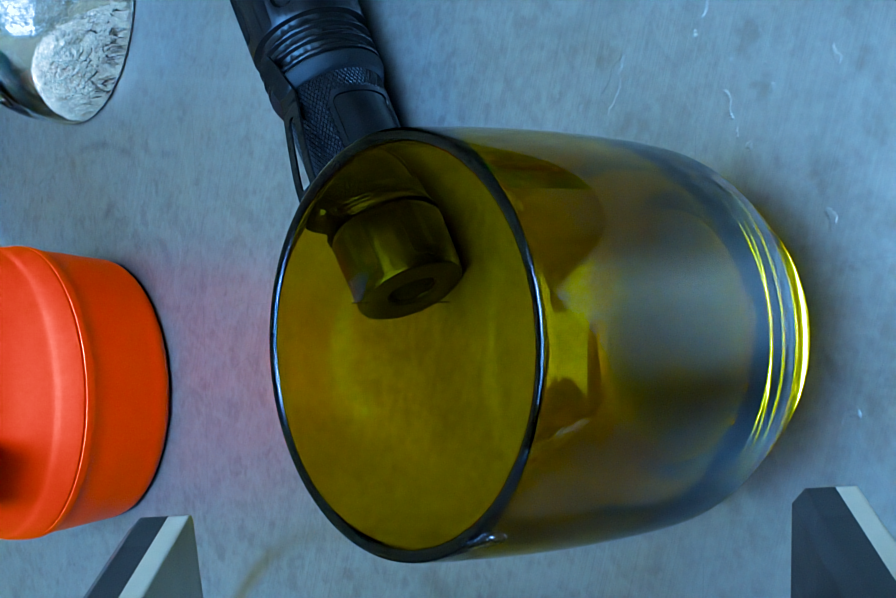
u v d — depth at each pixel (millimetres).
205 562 470
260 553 448
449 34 383
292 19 389
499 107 370
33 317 458
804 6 303
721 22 318
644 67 334
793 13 305
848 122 295
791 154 305
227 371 461
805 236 302
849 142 295
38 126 555
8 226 574
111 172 515
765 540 310
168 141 486
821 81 300
